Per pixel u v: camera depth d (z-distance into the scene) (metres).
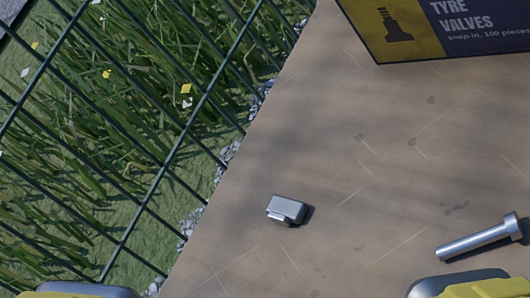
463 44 0.406
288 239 0.412
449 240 0.364
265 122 0.466
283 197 0.420
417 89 0.422
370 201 0.399
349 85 0.449
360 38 0.428
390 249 0.377
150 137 1.658
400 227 0.381
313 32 0.488
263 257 0.413
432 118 0.407
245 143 0.465
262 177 0.444
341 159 0.423
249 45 1.711
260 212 0.431
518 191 0.358
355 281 0.378
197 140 0.887
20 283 1.700
